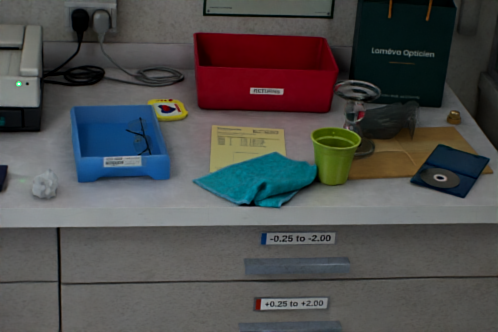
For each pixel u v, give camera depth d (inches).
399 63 92.99
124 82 94.72
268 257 80.96
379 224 80.97
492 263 84.13
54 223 75.23
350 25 99.44
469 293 85.19
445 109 94.81
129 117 86.74
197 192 78.15
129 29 96.64
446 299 85.14
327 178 80.28
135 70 97.54
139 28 96.73
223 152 84.04
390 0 90.14
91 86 93.64
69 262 78.74
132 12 95.94
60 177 78.65
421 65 93.08
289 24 98.56
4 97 83.09
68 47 96.05
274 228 79.84
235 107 91.02
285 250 80.88
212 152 83.90
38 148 82.49
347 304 84.02
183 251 79.66
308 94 90.94
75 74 94.69
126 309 81.35
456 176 82.81
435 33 91.74
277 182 77.01
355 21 94.76
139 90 93.63
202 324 82.97
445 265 83.59
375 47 92.31
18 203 74.88
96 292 80.27
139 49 97.07
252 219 77.33
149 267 79.90
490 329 87.18
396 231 81.48
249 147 85.15
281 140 86.70
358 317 84.76
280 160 83.15
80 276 79.42
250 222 77.43
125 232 78.22
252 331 82.73
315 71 89.84
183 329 82.94
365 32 91.68
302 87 90.54
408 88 94.07
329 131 81.61
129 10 95.82
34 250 77.86
